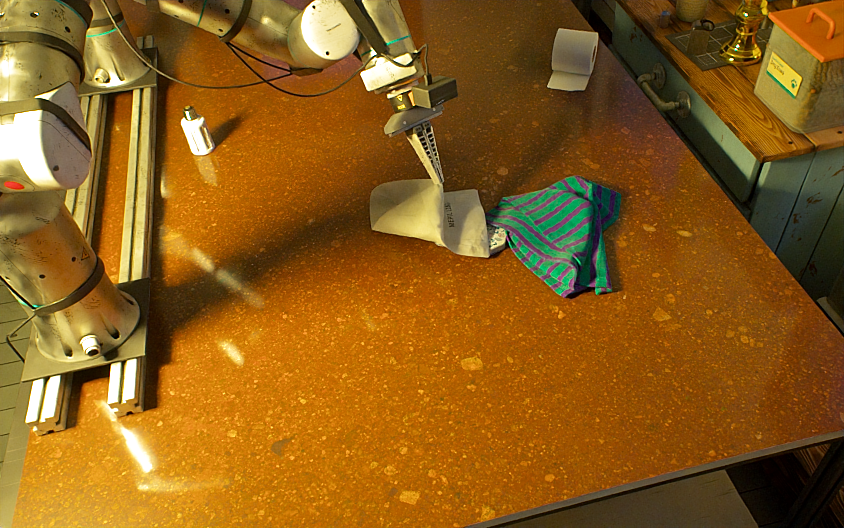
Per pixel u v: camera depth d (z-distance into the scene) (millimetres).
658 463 1078
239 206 1518
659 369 1193
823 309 1695
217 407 1176
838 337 1226
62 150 954
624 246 1393
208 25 1259
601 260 1346
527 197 1451
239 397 1187
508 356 1223
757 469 1903
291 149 1648
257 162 1619
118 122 1742
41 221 1035
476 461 1090
